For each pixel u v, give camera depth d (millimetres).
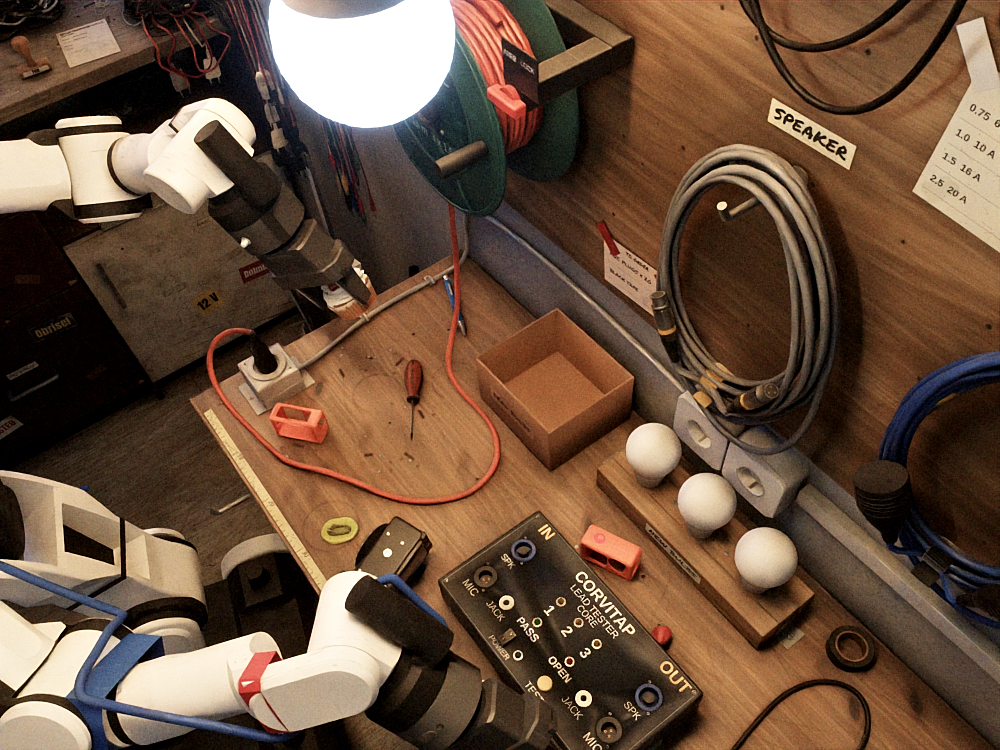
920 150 604
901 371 737
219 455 2281
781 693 1000
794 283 697
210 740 1675
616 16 795
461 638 1064
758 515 1120
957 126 569
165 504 2201
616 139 900
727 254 849
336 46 303
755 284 838
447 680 745
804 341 742
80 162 1066
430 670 738
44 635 776
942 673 964
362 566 1038
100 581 1221
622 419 1228
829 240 724
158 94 2172
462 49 788
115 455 2303
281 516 1184
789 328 831
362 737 1825
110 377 2223
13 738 708
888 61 587
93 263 1979
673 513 1097
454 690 746
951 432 726
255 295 2339
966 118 560
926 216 630
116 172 1052
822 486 962
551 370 1300
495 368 1247
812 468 959
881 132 623
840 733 970
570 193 1039
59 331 2042
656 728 923
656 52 776
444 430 1252
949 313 660
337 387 1312
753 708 992
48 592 1160
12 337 1977
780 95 683
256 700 696
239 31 1682
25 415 2140
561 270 1212
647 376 1168
